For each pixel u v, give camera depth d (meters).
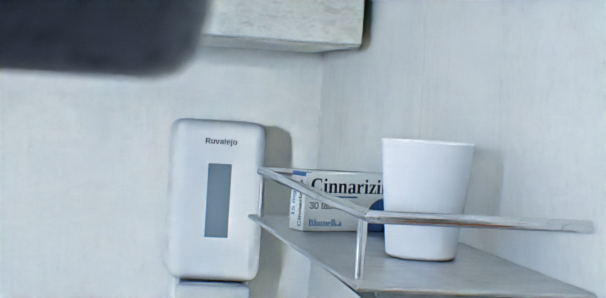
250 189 1.806
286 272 1.914
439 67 1.332
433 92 1.349
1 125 1.849
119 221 1.877
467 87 1.239
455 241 1.067
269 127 1.902
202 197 1.797
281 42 1.611
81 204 1.869
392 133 1.501
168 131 1.882
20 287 1.861
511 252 1.098
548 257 1.016
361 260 0.922
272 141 1.904
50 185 1.862
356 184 1.261
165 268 1.889
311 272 1.907
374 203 1.271
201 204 1.797
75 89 1.861
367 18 1.651
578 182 0.966
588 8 0.964
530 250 1.055
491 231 1.150
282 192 1.909
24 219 1.858
